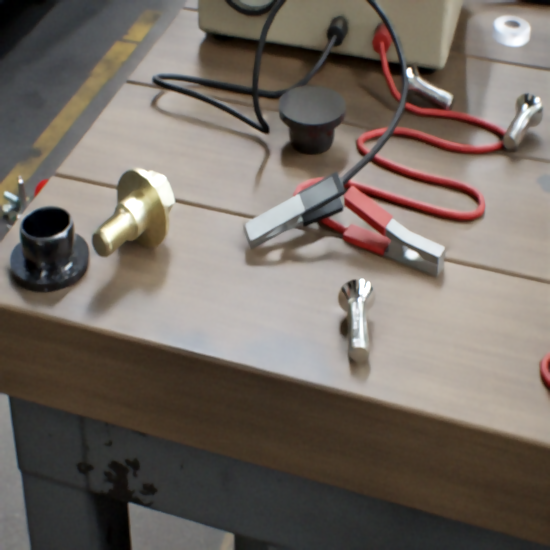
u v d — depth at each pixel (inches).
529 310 19.91
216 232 21.66
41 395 20.60
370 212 20.93
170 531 64.89
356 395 18.23
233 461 20.38
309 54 27.47
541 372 18.49
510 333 19.42
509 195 22.74
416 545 19.82
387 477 18.75
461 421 17.78
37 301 19.99
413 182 23.08
